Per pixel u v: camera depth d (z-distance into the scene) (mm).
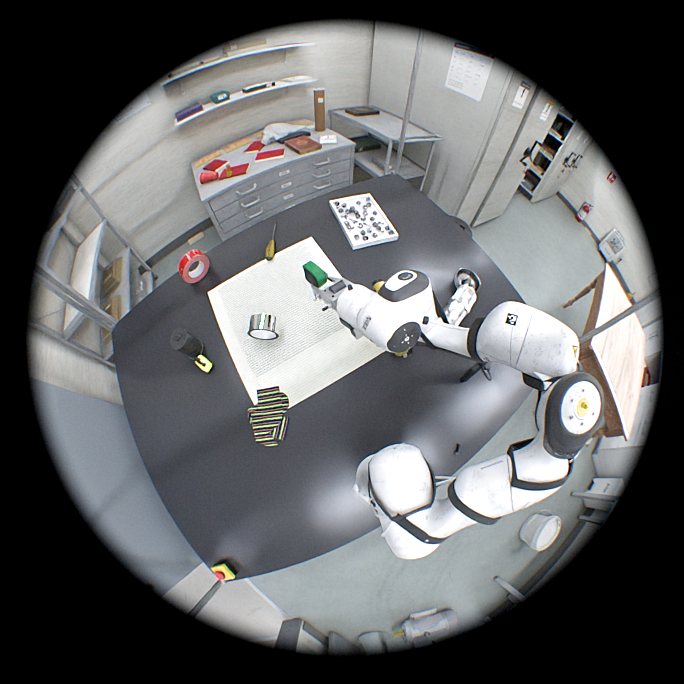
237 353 804
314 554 576
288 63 844
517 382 789
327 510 641
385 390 778
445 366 807
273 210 1428
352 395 770
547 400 246
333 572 1057
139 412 705
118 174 842
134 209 1208
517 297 917
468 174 1311
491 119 809
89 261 772
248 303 868
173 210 1524
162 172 1145
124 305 1091
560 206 2515
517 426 1409
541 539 851
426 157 1524
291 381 780
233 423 725
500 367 808
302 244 961
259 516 619
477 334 409
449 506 299
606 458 1033
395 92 1183
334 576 1042
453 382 789
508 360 342
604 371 759
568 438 188
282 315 854
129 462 771
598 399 169
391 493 342
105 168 709
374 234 946
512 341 321
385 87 1198
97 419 684
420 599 924
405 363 808
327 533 610
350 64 1014
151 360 780
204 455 679
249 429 722
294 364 798
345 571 1062
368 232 968
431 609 856
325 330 839
